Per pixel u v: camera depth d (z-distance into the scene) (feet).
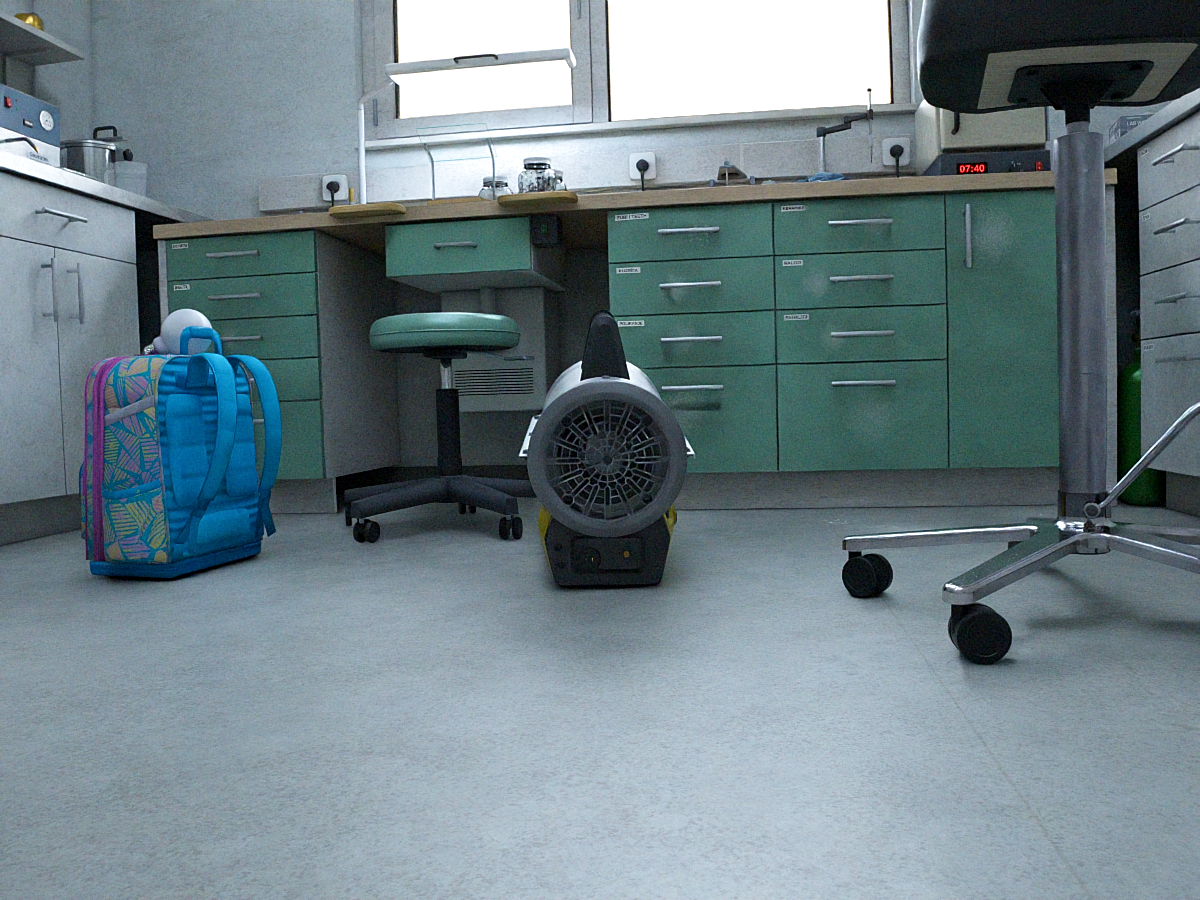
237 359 5.756
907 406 7.643
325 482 8.638
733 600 4.489
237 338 8.340
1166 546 3.557
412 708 3.015
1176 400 6.612
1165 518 6.693
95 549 5.438
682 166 9.593
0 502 6.765
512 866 1.959
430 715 2.943
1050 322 7.439
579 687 3.196
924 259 7.558
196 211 10.580
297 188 10.221
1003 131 8.011
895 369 7.641
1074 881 1.801
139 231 9.440
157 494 5.282
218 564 5.748
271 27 10.326
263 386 5.776
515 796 2.316
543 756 2.577
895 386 7.649
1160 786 2.213
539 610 4.397
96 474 5.405
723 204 7.823
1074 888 1.775
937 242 7.535
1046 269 7.420
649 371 7.941
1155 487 7.297
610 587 4.889
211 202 10.546
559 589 4.875
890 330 7.515
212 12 10.422
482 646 3.771
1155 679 3.034
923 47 3.769
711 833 2.084
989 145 8.041
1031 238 7.424
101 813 2.240
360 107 9.937
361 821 2.189
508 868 1.950
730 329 7.821
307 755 2.618
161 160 10.611
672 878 1.890
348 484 10.464
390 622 4.228
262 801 2.309
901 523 6.911
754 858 1.961
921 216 7.542
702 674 3.304
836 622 3.990
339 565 5.784
